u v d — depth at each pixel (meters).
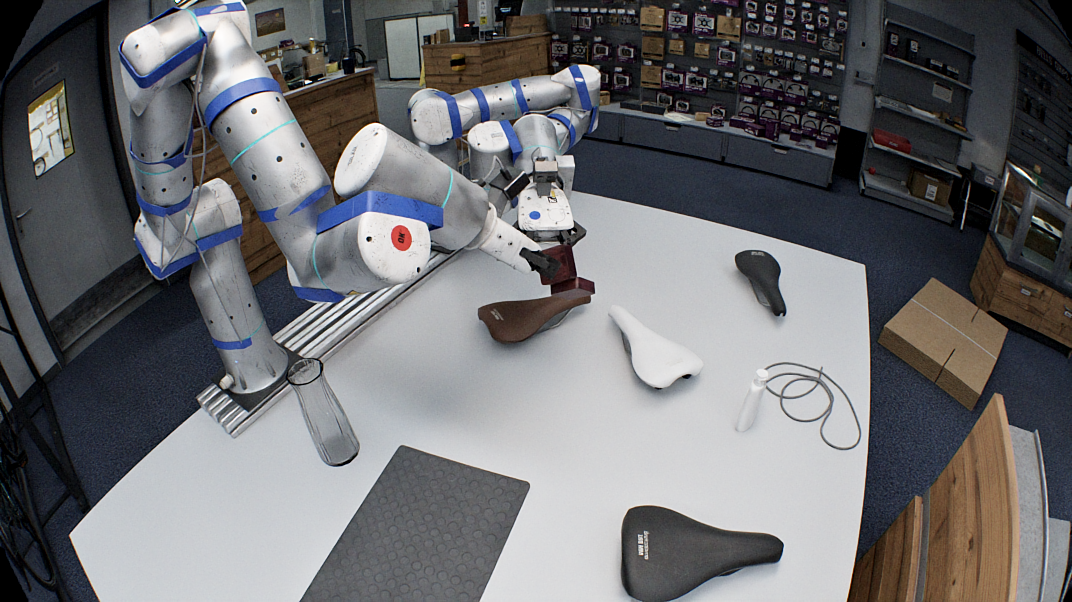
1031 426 1.554
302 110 2.622
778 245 1.477
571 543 0.719
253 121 0.490
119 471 1.525
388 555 0.690
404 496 0.784
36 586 0.797
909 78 3.263
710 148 4.190
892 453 1.617
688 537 0.652
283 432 0.893
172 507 0.713
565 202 0.926
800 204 3.543
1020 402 1.700
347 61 2.765
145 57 0.373
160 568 0.600
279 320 2.422
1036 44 2.018
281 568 0.653
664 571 0.610
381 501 0.773
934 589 0.496
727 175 3.990
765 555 0.620
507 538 0.726
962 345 1.957
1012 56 2.395
